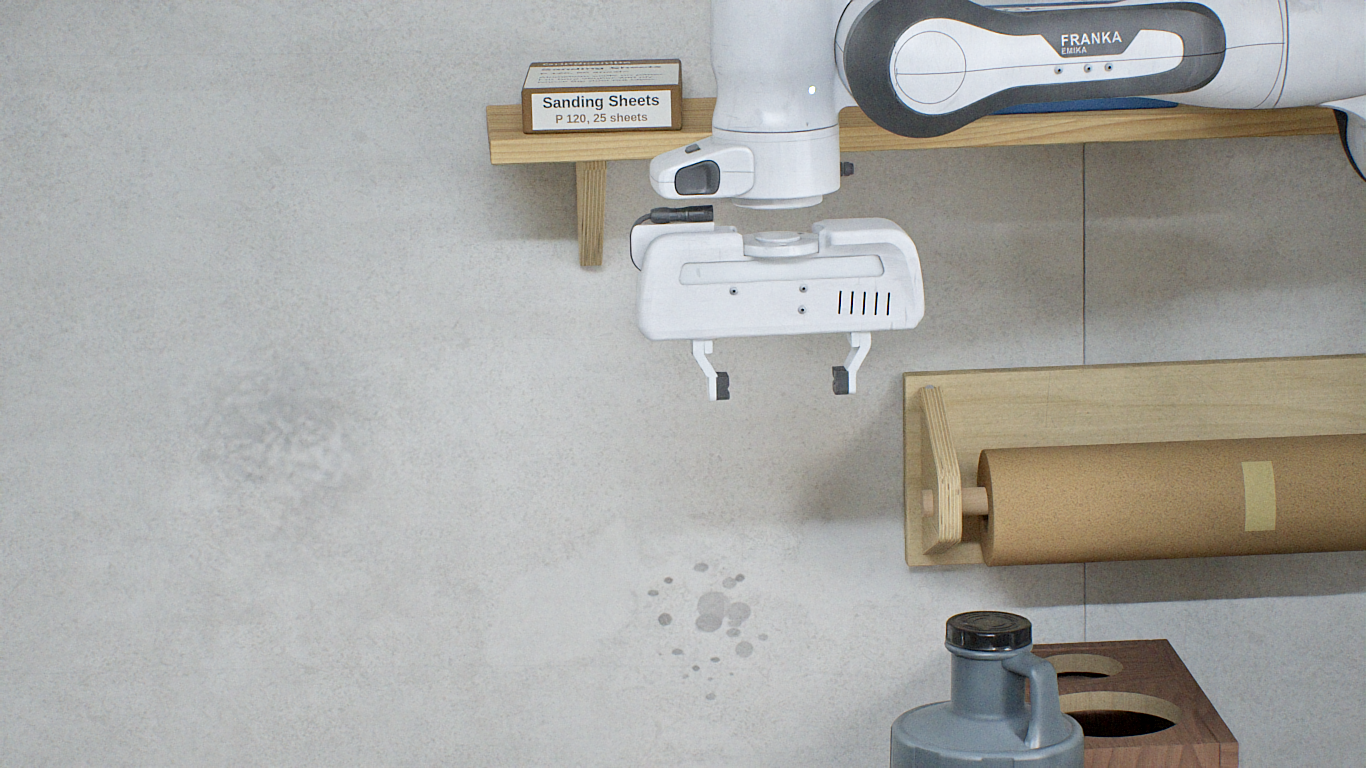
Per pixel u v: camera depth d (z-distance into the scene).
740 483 3.082
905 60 2.484
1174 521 2.975
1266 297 3.076
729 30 2.570
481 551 3.080
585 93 2.829
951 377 3.053
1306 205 3.061
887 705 3.131
